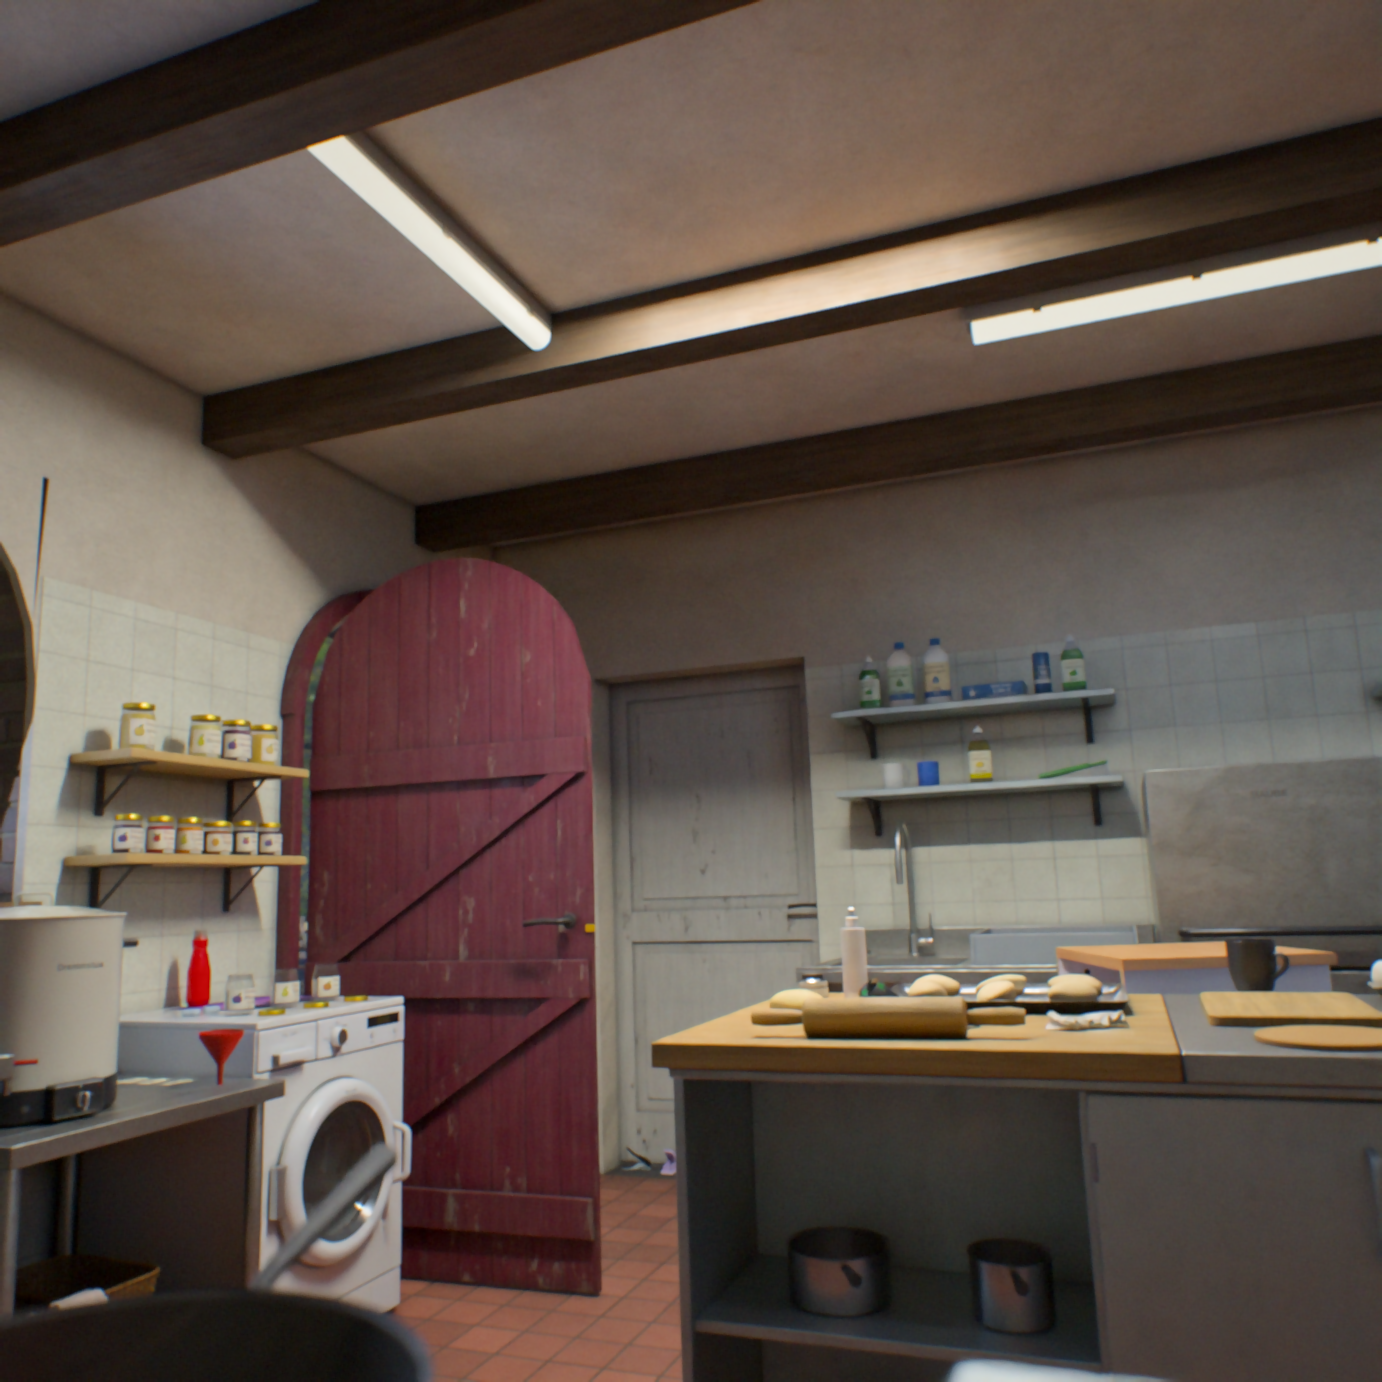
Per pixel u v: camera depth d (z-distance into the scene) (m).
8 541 2.856
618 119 2.328
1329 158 2.424
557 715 3.479
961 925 4.168
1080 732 4.115
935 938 4.176
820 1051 1.661
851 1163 1.988
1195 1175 1.479
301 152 2.399
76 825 2.964
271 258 2.790
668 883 4.813
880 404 3.763
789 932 4.582
